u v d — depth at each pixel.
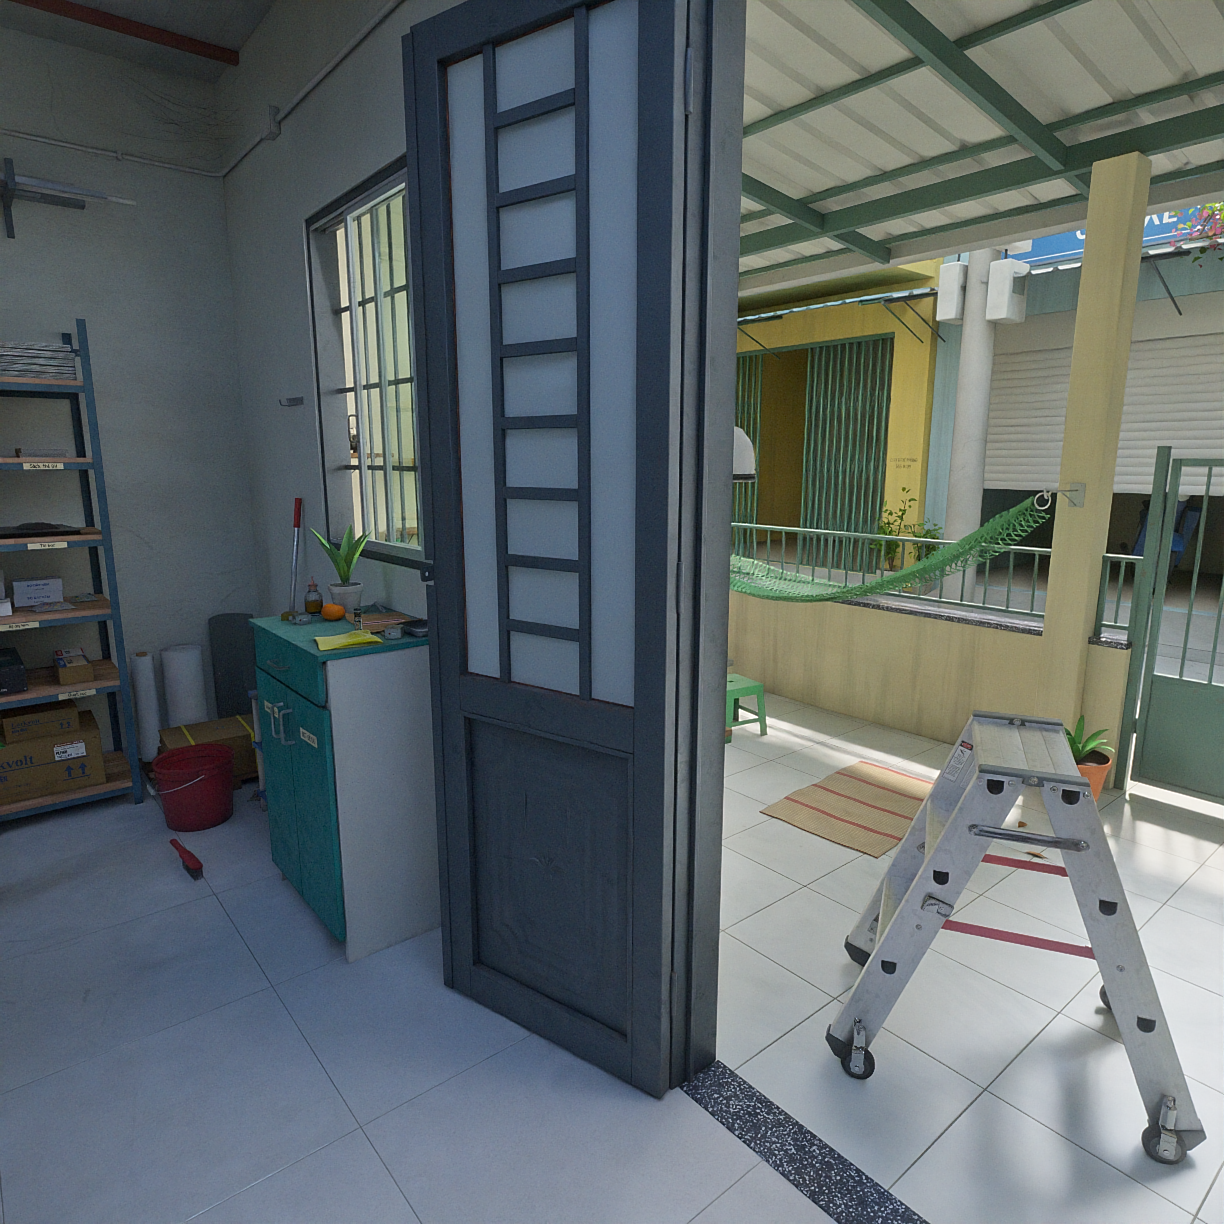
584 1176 1.585
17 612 3.046
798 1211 1.512
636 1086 1.792
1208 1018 2.033
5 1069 1.861
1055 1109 1.748
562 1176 1.585
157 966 2.238
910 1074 1.847
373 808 2.226
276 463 3.451
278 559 3.592
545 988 1.946
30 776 3.084
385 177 2.384
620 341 1.545
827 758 3.789
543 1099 1.775
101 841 2.966
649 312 1.466
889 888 2.100
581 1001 1.880
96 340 3.336
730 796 3.363
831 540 4.424
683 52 1.382
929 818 1.963
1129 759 3.411
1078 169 3.207
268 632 2.364
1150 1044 1.621
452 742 1.973
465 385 1.798
